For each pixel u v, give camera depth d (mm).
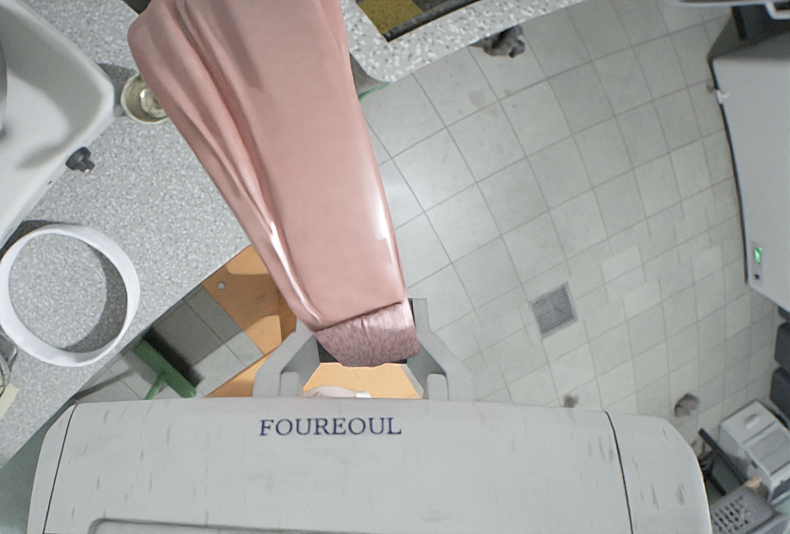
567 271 1189
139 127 352
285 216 78
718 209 856
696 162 768
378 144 986
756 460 1306
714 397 1449
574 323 1325
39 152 312
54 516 121
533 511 93
